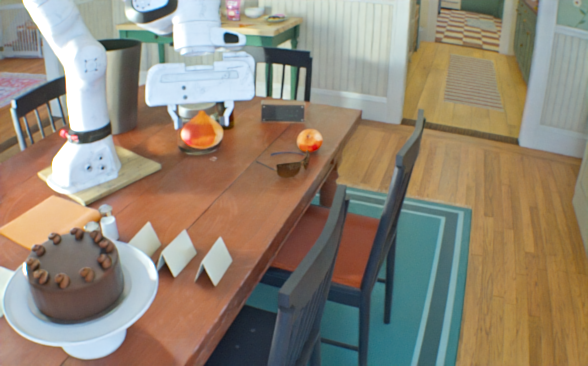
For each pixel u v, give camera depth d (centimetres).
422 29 623.0
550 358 169.7
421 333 186.0
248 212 121.2
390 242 161.9
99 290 71.2
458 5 998.7
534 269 221.0
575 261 225.3
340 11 357.1
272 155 149.2
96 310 71.8
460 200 279.2
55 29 110.4
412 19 528.3
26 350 77.2
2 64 581.9
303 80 392.8
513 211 268.9
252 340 122.4
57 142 157.8
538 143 347.5
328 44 372.3
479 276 217.8
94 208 121.0
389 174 306.1
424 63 557.5
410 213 265.0
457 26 817.8
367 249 157.3
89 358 77.2
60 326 69.4
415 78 498.2
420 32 615.2
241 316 130.2
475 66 560.9
